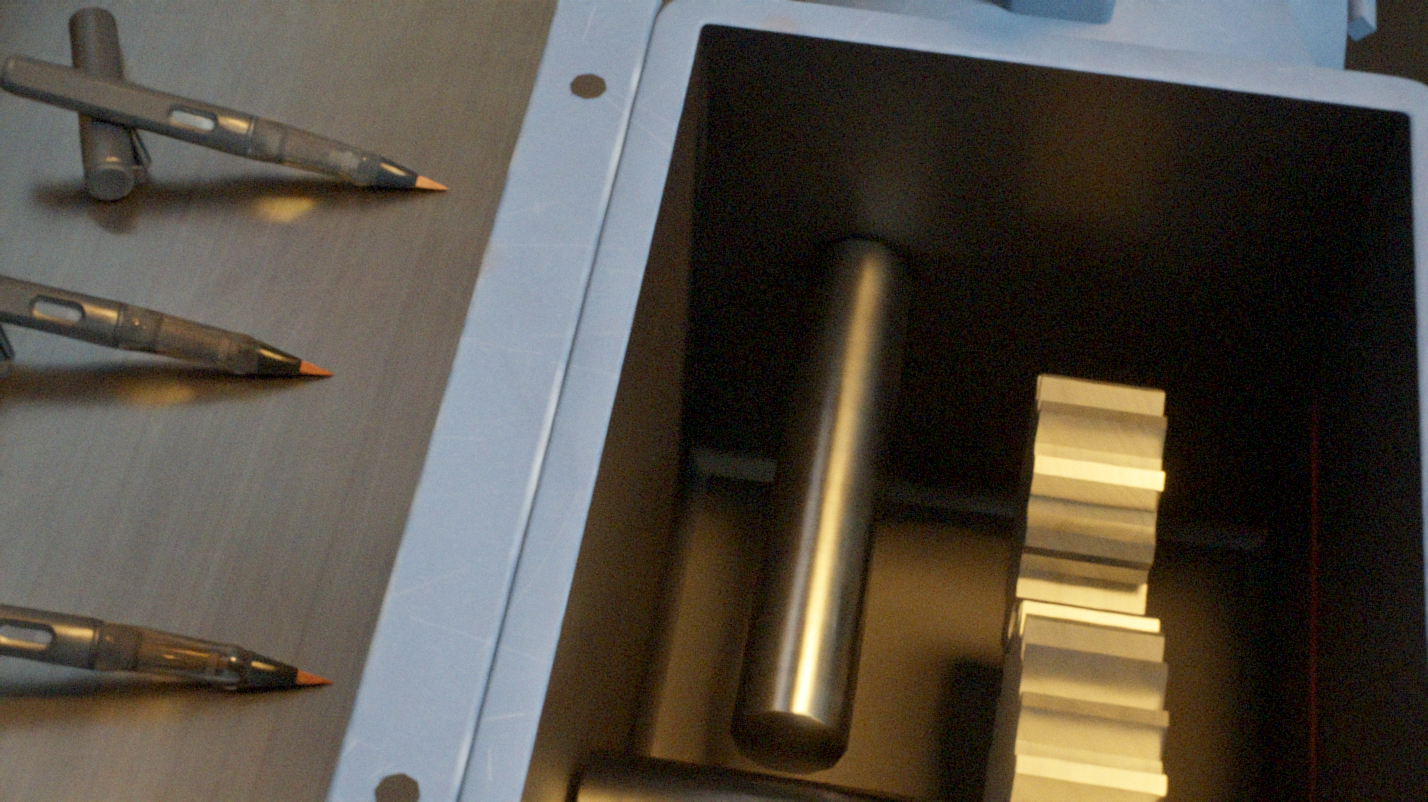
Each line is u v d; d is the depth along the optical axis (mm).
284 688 628
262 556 653
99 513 661
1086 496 513
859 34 532
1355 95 524
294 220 729
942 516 635
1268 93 525
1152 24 543
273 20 782
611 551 500
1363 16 612
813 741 501
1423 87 526
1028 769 439
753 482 641
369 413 684
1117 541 508
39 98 725
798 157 561
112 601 643
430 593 439
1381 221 538
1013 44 531
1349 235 551
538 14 786
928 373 609
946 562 626
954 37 532
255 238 724
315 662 633
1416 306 488
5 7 783
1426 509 456
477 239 725
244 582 648
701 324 609
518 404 466
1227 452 613
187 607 642
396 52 774
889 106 545
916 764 589
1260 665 607
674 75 523
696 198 574
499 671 429
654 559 595
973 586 622
